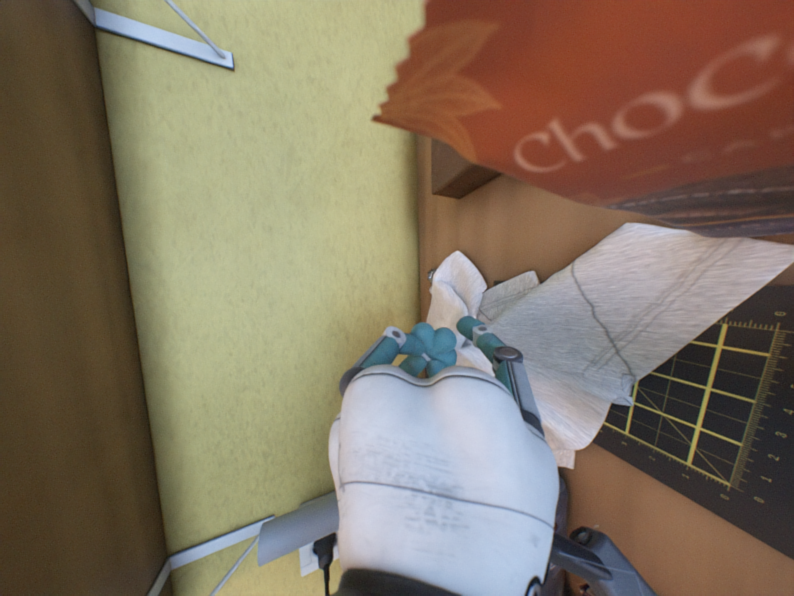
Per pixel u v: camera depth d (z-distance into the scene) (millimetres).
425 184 364
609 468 154
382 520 55
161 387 278
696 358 114
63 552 177
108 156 242
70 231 198
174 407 284
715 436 110
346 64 342
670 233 118
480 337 160
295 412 344
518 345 206
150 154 260
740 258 100
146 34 249
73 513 186
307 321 343
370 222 374
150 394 274
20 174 166
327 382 362
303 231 333
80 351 200
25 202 168
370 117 362
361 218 367
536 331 186
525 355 201
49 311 178
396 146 384
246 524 327
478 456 61
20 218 164
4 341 151
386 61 367
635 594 80
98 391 214
